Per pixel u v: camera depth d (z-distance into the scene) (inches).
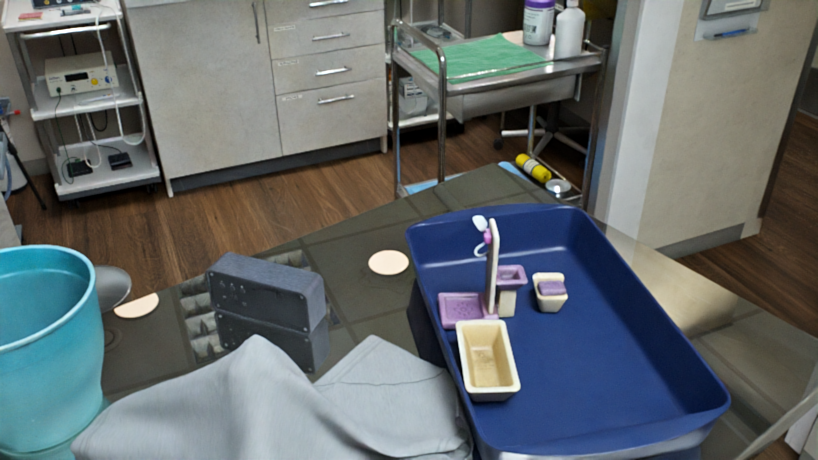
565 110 147.42
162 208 121.14
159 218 118.44
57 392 27.92
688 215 103.20
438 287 38.57
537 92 88.73
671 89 89.07
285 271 35.52
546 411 31.08
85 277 30.63
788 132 102.77
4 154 99.84
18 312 31.98
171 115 116.22
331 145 131.10
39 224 117.29
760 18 89.10
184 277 104.58
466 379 30.56
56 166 116.45
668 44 84.17
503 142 137.55
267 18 114.58
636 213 97.23
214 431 27.18
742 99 95.32
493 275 34.19
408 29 86.12
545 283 36.25
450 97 87.02
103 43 124.96
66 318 26.83
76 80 114.92
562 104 148.07
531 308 36.99
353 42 122.64
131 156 126.42
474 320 33.91
